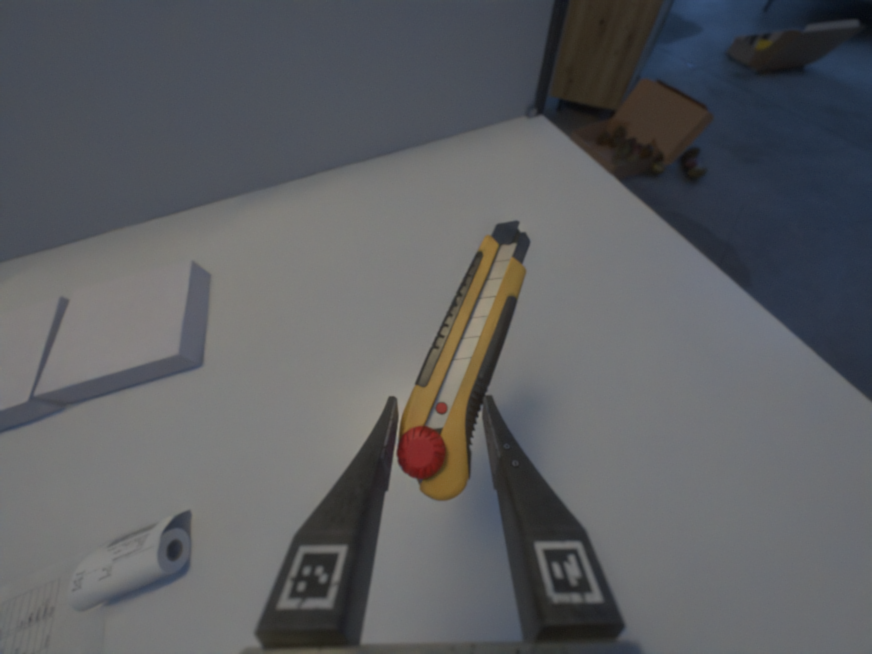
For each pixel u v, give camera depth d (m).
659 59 2.585
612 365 0.390
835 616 0.264
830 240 1.503
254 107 0.505
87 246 0.554
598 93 2.000
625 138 2.017
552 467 0.334
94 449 0.369
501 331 0.166
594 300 0.441
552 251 0.492
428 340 0.421
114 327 0.410
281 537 0.314
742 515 0.304
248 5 0.412
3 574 0.309
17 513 0.337
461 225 0.532
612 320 0.423
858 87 2.209
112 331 0.407
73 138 0.452
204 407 0.389
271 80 0.485
